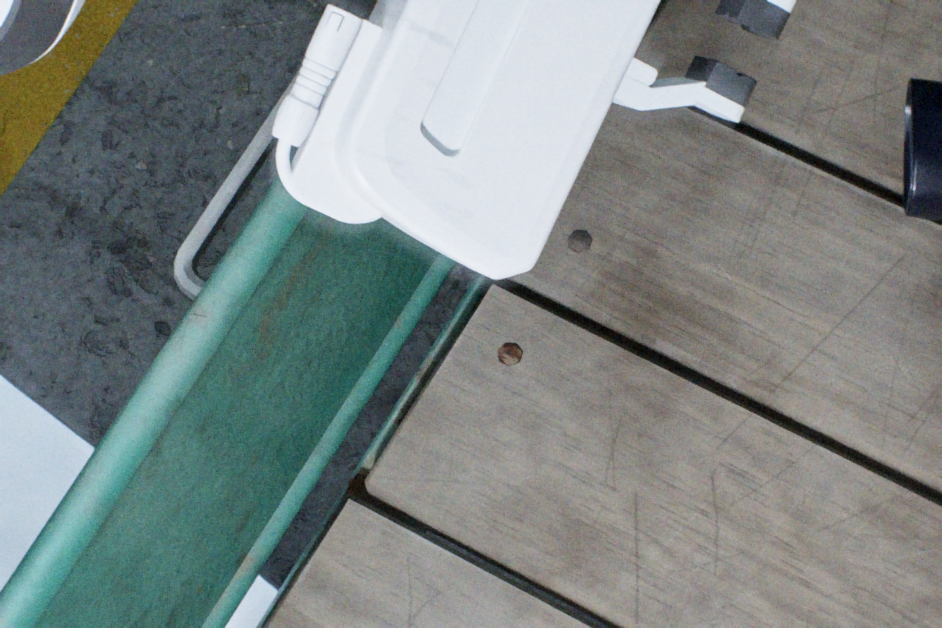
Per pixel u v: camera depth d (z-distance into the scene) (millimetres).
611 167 1246
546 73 776
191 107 1971
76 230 1941
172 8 2007
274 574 1818
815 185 1231
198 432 1039
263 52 1983
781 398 1191
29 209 1952
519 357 1212
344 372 1170
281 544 1826
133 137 1966
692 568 1164
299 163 772
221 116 1965
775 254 1219
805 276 1213
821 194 1229
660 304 1216
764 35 818
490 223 780
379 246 1133
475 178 776
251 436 1098
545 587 1177
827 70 1254
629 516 1177
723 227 1227
